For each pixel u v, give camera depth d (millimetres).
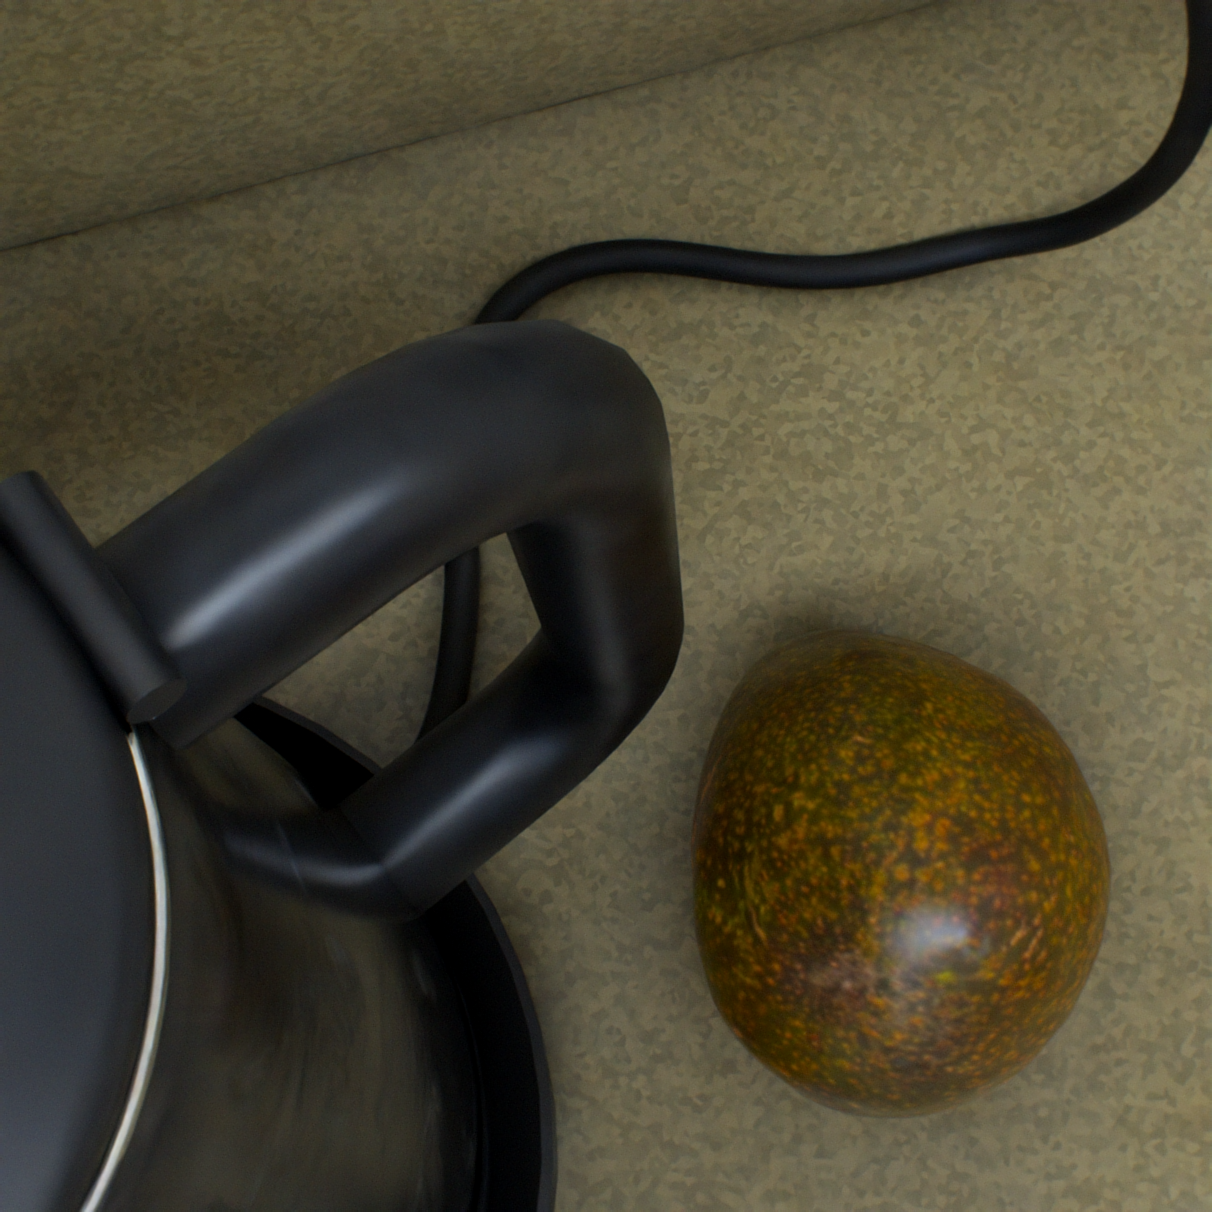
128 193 484
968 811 370
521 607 466
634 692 369
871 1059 373
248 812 282
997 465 473
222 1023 251
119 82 447
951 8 507
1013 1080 434
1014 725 388
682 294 487
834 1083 379
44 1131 219
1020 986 370
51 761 230
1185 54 501
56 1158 219
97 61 439
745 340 483
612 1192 429
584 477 270
